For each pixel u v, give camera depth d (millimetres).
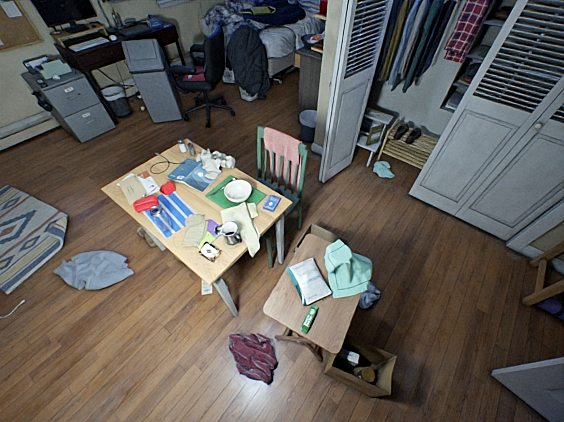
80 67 2615
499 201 1997
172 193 1471
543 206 1824
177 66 2592
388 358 1391
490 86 1592
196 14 3756
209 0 3806
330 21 1905
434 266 2022
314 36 2650
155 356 1604
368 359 1562
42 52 2696
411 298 1860
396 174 2671
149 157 2773
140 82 2774
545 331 1735
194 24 3803
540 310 1822
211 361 1593
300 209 1966
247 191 1452
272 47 3282
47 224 2200
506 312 1809
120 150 2838
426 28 1765
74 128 2768
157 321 1733
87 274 1856
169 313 1767
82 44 2628
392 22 1876
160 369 1562
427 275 1974
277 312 1146
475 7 1719
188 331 1697
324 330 1103
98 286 1837
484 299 1864
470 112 1748
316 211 2347
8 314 1745
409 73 2062
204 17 3871
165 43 3139
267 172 2658
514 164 1777
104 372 1547
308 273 1215
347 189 2526
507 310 1818
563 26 1268
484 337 1705
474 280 1955
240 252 1243
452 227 2260
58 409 1435
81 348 1625
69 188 2473
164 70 2752
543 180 1729
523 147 1687
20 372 1540
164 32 3059
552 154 1612
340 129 2165
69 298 1819
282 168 1893
